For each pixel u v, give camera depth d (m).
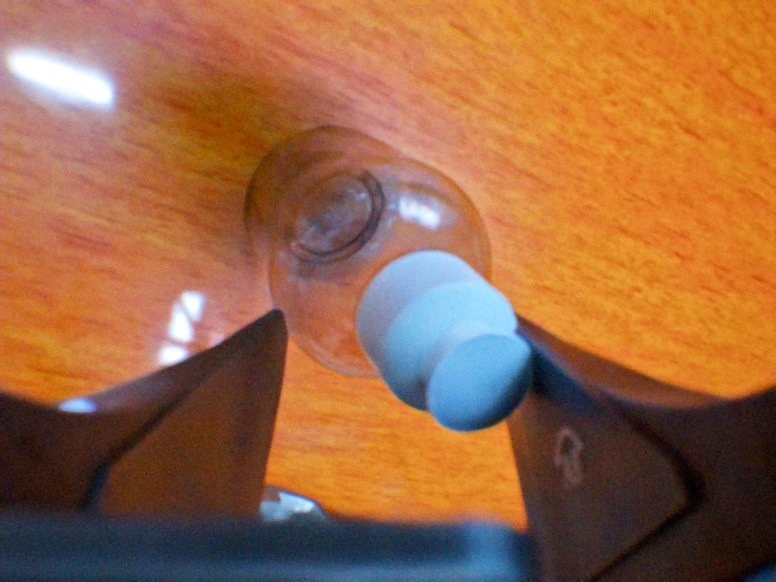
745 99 0.265
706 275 0.304
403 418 0.275
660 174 0.266
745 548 0.051
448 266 0.125
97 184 0.191
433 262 0.126
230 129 0.198
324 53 0.198
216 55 0.187
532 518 0.120
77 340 0.210
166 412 0.078
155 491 0.073
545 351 0.106
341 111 0.208
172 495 0.078
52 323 0.204
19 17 0.166
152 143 0.191
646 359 0.315
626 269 0.283
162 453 0.075
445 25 0.207
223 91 0.192
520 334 0.121
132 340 0.217
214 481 0.096
